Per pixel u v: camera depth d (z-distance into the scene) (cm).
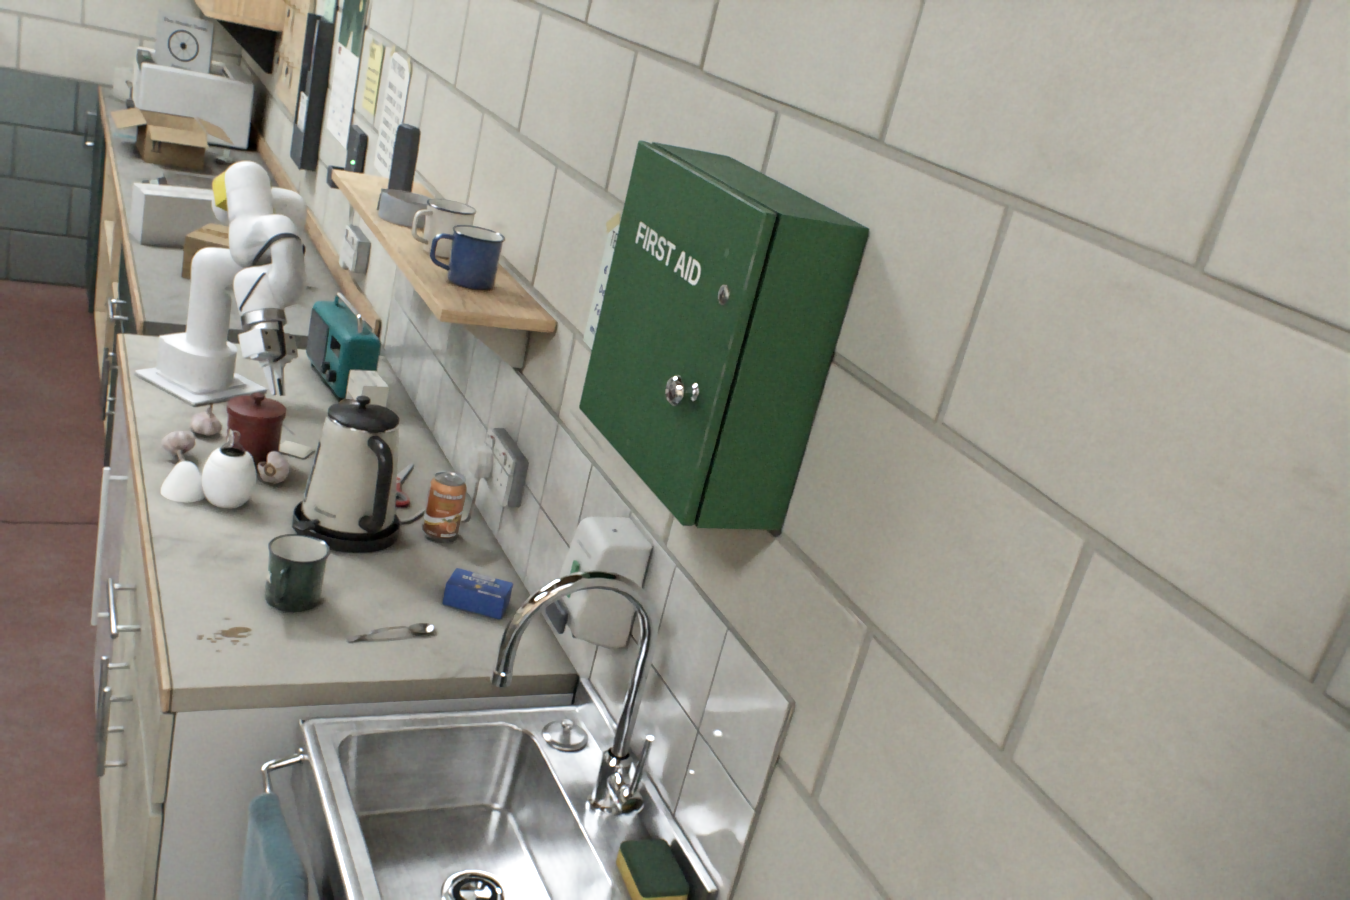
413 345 281.3
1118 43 103.3
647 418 147.2
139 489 212.7
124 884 199.5
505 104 237.1
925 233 124.4
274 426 227.8
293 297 221.8
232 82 465.3
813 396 138.4
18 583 336.6
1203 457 94.1
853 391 133.9
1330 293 85.4
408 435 262.5
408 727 174.3
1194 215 95.8
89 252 527.7
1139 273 100.3
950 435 120.1
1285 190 88.8
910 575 124.0
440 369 262.3
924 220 124.7
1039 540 108.7
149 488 213.8
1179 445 96.0
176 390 252.4
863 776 129.2
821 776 136.3
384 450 202.2
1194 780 93.5
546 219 216.3
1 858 248.2
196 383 254.6
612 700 180.8
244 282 221.0
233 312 306.4
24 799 264.4
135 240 340.7
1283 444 88.2
